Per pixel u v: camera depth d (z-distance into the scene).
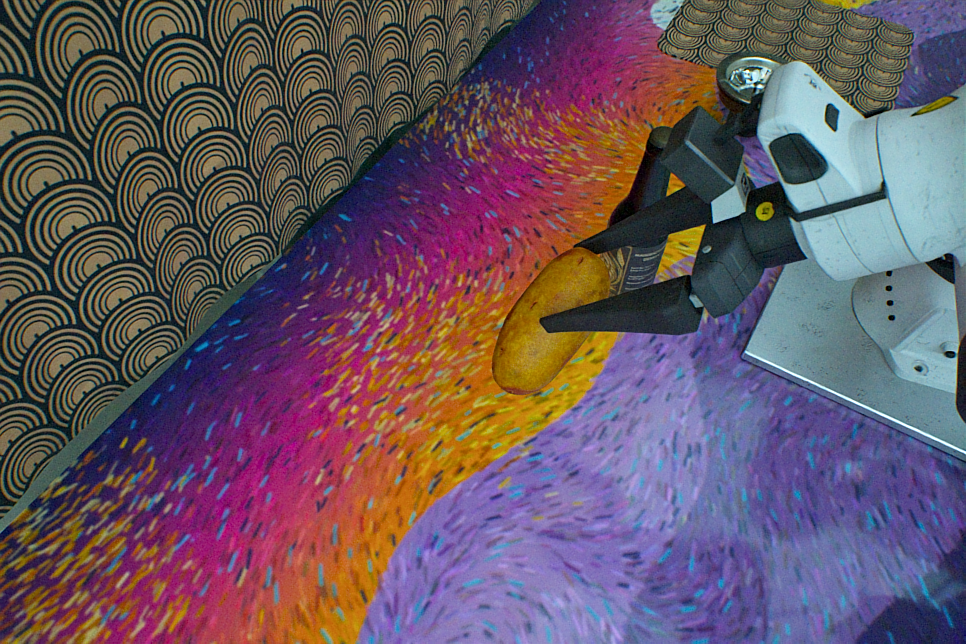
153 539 0.644
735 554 0.646
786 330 0.774
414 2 0.864
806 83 0.403
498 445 0.704
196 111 0.645
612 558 0.642
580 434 0.712
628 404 0.733
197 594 0.617
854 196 0.389
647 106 1.009
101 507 0.660
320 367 0.751
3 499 0.645
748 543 0.653
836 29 1.122
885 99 1.023
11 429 0.626
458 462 0.693
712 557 0.645
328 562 0.635
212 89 0.645
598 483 0.683
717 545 0.651
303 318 0.787
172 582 0.623
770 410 0.732
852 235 0.400
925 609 0.622
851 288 0.809
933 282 0.693
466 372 0.751
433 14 0.907
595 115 0.995
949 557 0.649
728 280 0.447
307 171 0.831
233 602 0.614
